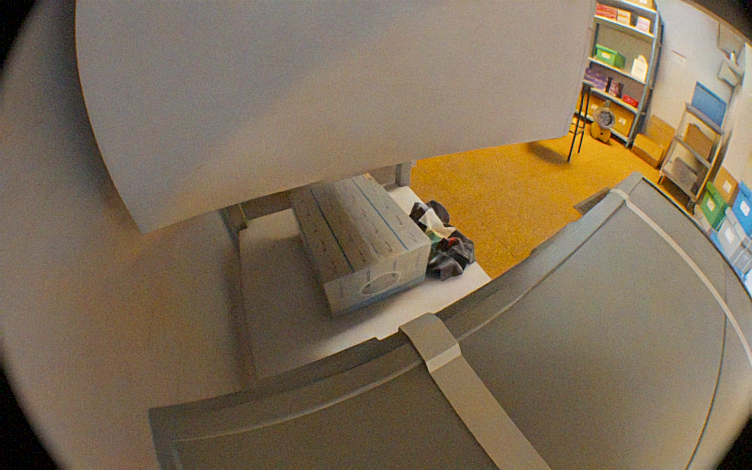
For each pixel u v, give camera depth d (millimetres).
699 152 985
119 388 97
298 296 562
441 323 78
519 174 1354
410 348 72
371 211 584
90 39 53
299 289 576
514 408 57
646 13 1121
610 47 1979
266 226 734
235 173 180
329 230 534
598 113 1945
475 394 62
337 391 61
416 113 220
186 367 231
